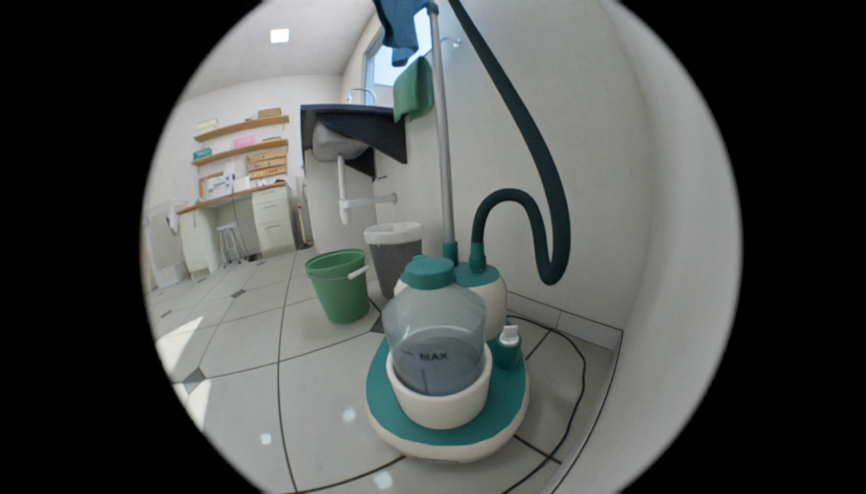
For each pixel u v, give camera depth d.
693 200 0.065
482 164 0.601
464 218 0.728
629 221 0.297
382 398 0.230
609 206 0.330
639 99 0.186
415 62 0.583
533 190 0.484
